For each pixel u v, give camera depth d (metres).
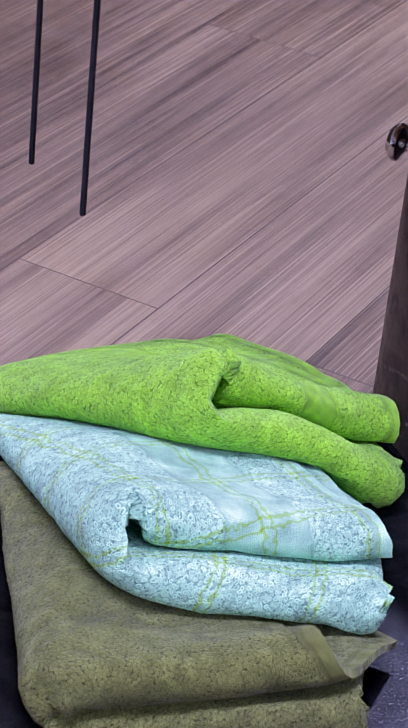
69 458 1.035
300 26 2.964
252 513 0.981
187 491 0.984
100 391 1.078
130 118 2.636
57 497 1.009
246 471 1.041
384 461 1.096
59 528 1.031
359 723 0.940
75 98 2.673
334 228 2.424
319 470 1.073
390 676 0.998
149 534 0.968
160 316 2.207
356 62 2.867
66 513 0.993
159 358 1.070
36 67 1.734
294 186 2.510
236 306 2.241
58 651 0.930
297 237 2.395
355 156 2.601
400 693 0.987
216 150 2.578
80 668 0.922
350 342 2.197
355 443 1.119
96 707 0.926
